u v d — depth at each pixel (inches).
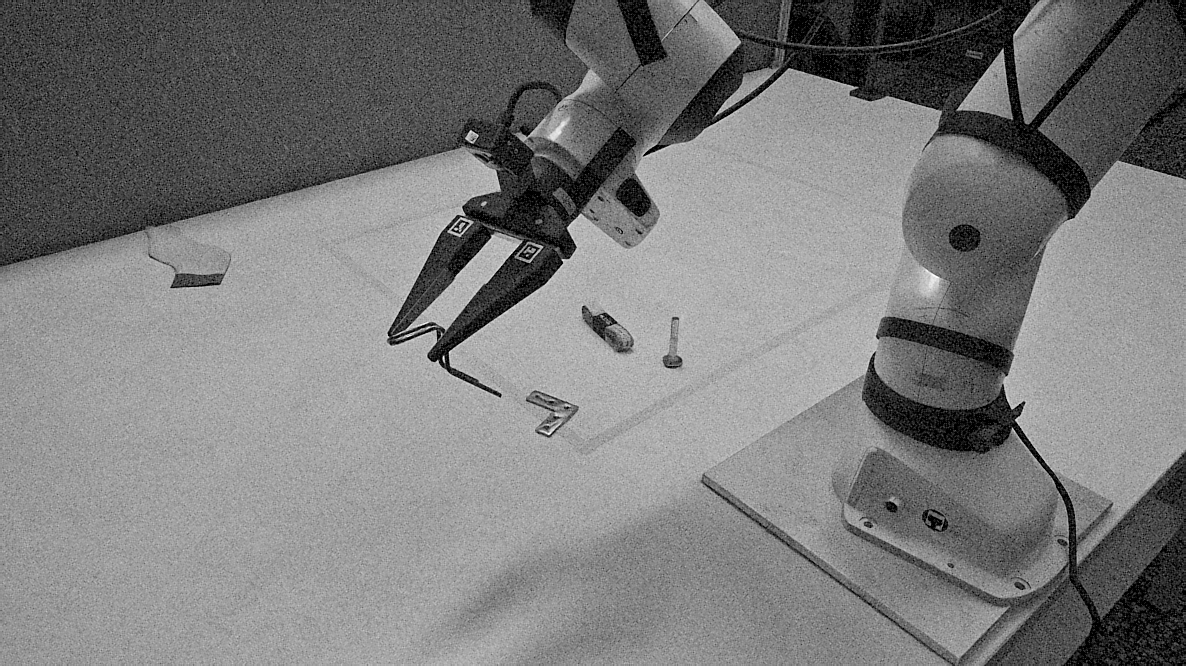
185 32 50.49
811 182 61.30
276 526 32.55
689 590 30.24
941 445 29.74
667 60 25.08
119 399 39.01
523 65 66.98
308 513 33.14
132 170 52.03
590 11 24.90
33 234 49.81
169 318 44.84
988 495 29.44
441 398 39.38
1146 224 56.11
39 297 46.44
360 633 28.54
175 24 50.00
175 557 31.21
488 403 39.12
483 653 27.95
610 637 28.54
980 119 23.68
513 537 32.23
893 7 216.22
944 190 23.48
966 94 27.39
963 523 29.91
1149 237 54.49
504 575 30.69
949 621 28.77
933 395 29.33
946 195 23.43
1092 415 39.00
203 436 36.91
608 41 25.22
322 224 54.48
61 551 31.39
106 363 41.36
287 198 57.74
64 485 34.28
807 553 31.41
